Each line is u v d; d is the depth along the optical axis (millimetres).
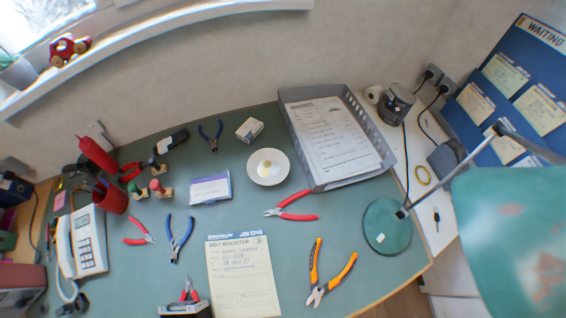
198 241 383
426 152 547
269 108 600
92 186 314
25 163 296
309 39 447
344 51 509
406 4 351
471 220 66
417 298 852
